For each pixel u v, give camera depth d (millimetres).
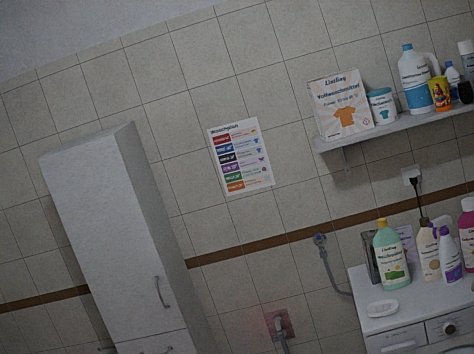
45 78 2416
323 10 2253
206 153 2452
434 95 2109
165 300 2308
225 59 2339
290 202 2482
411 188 2423
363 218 2475
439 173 2395
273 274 2578
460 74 2274
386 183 2426
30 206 2584
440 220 1959
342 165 2420
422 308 1941
